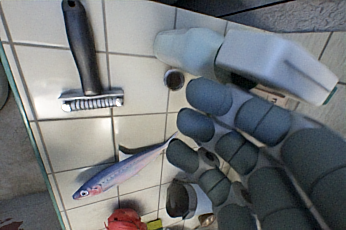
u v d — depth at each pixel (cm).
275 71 8.4
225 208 10.8
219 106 9.9
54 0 18.8
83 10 18.9
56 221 102.6
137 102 28.9
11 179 106.5
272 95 32.5
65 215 33.4
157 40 23.7
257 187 9.1
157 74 28.2
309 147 6.6
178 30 18.3
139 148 33.8
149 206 44.1
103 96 24.1
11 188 109.1
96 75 22.5
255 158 10.6
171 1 68.2
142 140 33.2
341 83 25.9
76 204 33.4
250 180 10.1
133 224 36.1
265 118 8.8
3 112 88.9
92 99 24.0
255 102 9.3
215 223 63.4
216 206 12.1
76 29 19.1
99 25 21.6
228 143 11.5
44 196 116.9
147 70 27.1
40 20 19.1
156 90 29.5
